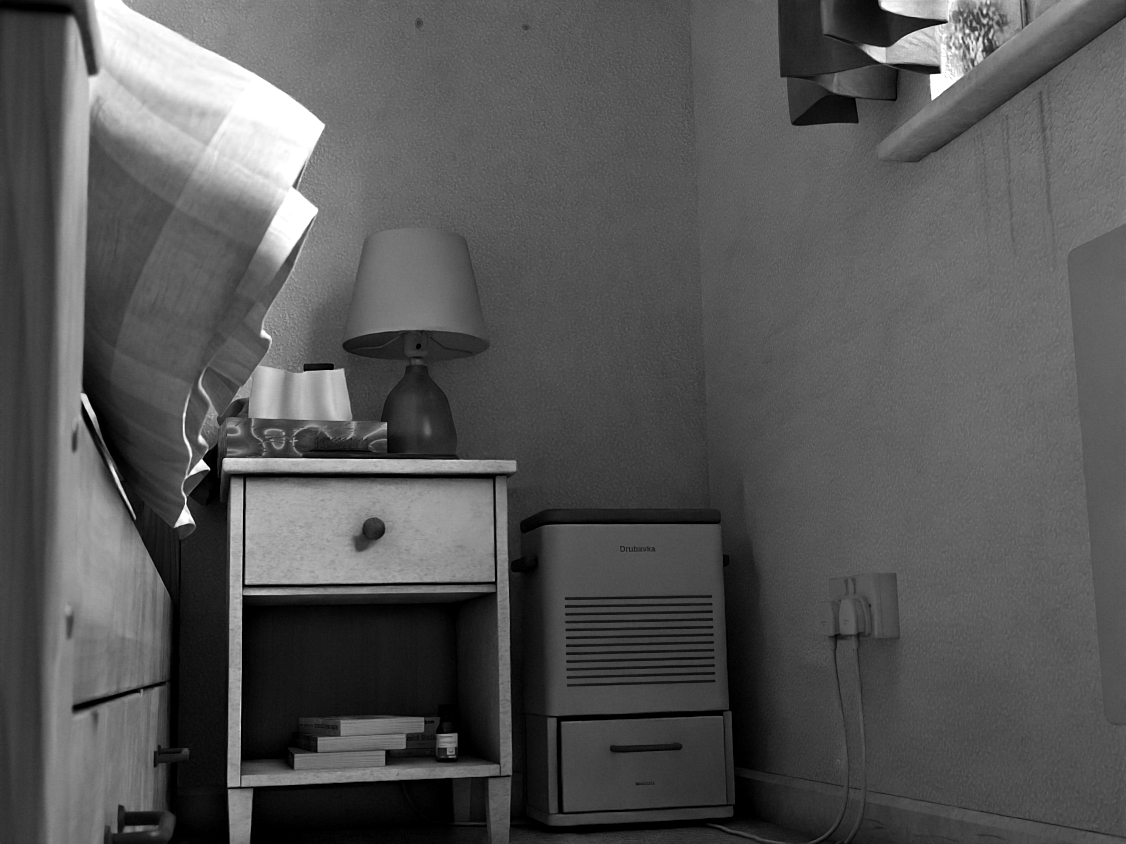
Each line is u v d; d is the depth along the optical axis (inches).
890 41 68.98
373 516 82.69
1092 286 53.04
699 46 107.83
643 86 108.17
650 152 107.44
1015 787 64.37
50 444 17.66
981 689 67.31
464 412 100.99
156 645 60.25
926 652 72.50
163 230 25.59
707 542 92.19
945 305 71.12
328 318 99.83
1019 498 64.38
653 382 104.59
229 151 25.91
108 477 30.22
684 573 91.51
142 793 48.82
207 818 92.24
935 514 71.80
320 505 82.09
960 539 69.38
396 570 82.50
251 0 102.19
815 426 86.19
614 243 105.62
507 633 83.40
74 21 18.69
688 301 106.24
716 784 89.76
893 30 68.75
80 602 24.00
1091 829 58.81
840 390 82.84
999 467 66.04
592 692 88.92
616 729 88.86
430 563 83.01
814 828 84.05
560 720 94.73
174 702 90.47
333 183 101.44
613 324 104.59
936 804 70.71
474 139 104.40
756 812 92.93
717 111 103.77
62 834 18.17
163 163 25.36
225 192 25.61
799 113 77.28
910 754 74.00
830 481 84.00
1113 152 58.00
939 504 71.42
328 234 100.78
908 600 74.44
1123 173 57.35
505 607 83.61
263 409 87.87
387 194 102.23
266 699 93.64
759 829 87.44
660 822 92.14
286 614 94.79
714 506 103.22
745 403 97.53
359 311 92.25
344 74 102.91
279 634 94.49
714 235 104.02
